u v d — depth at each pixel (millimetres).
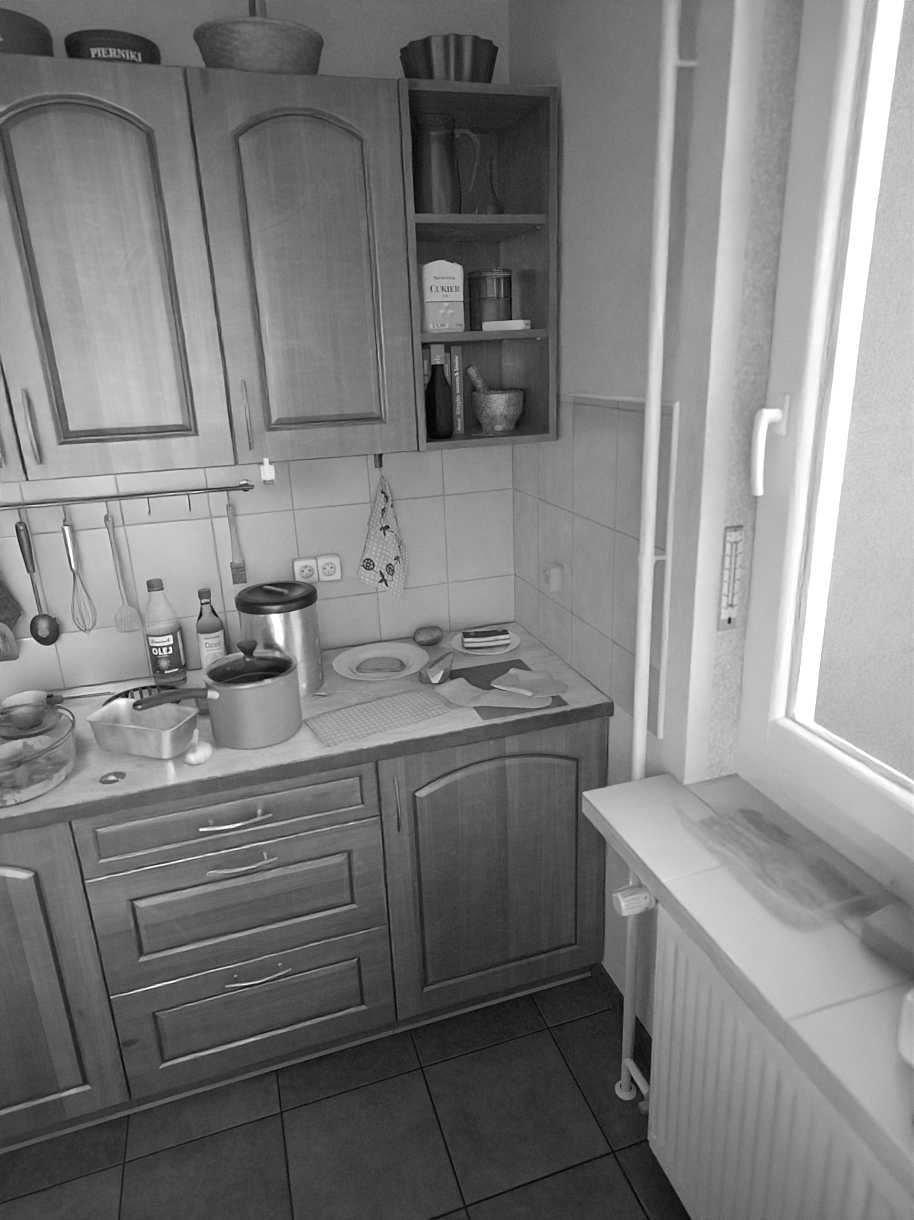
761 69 1180
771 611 1374
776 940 1147
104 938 1591
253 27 1493
